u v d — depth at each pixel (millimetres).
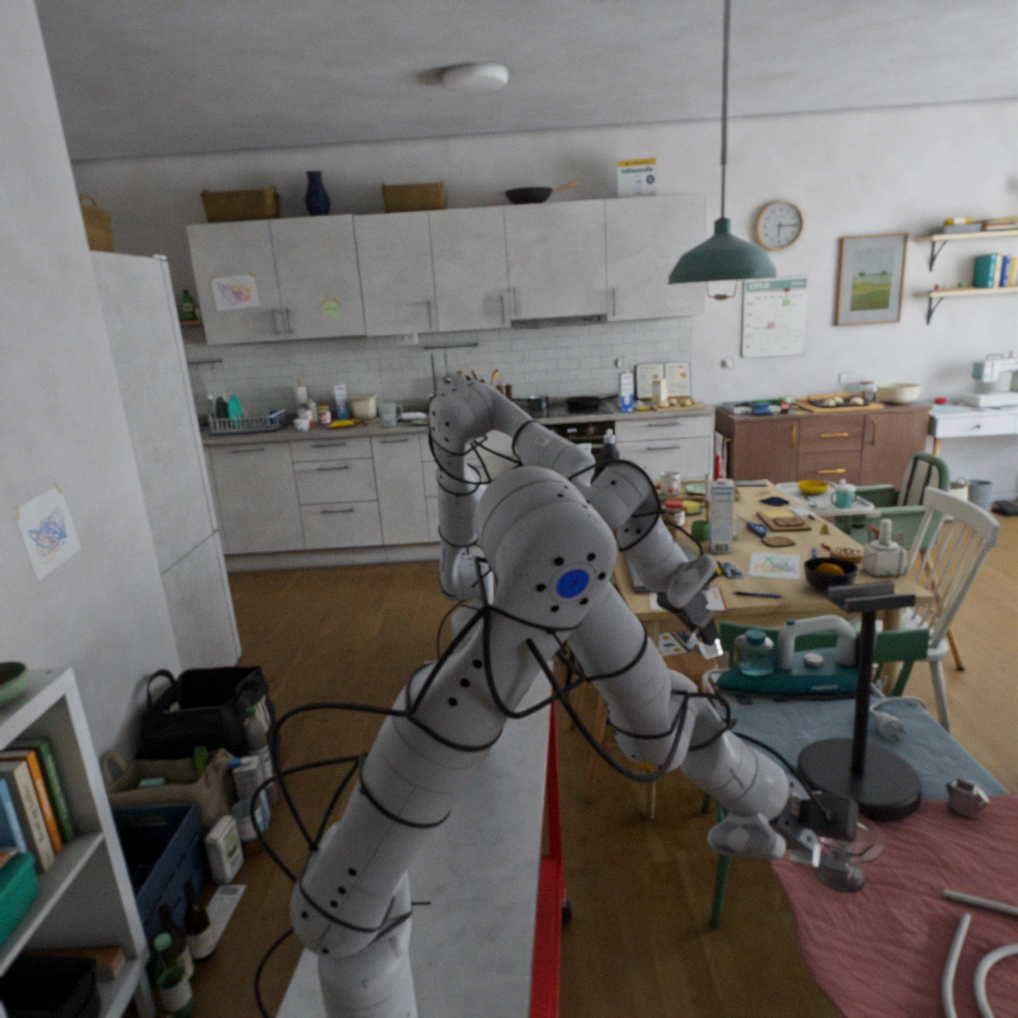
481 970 902
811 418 4399
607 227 4160
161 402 2740
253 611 3950
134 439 2528
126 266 2546
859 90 3873
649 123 4299
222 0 2275
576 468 980
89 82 2960
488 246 4186
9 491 1821
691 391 4770
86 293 2209
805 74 3507
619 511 933
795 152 4351
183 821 1967
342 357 4680
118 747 2232
